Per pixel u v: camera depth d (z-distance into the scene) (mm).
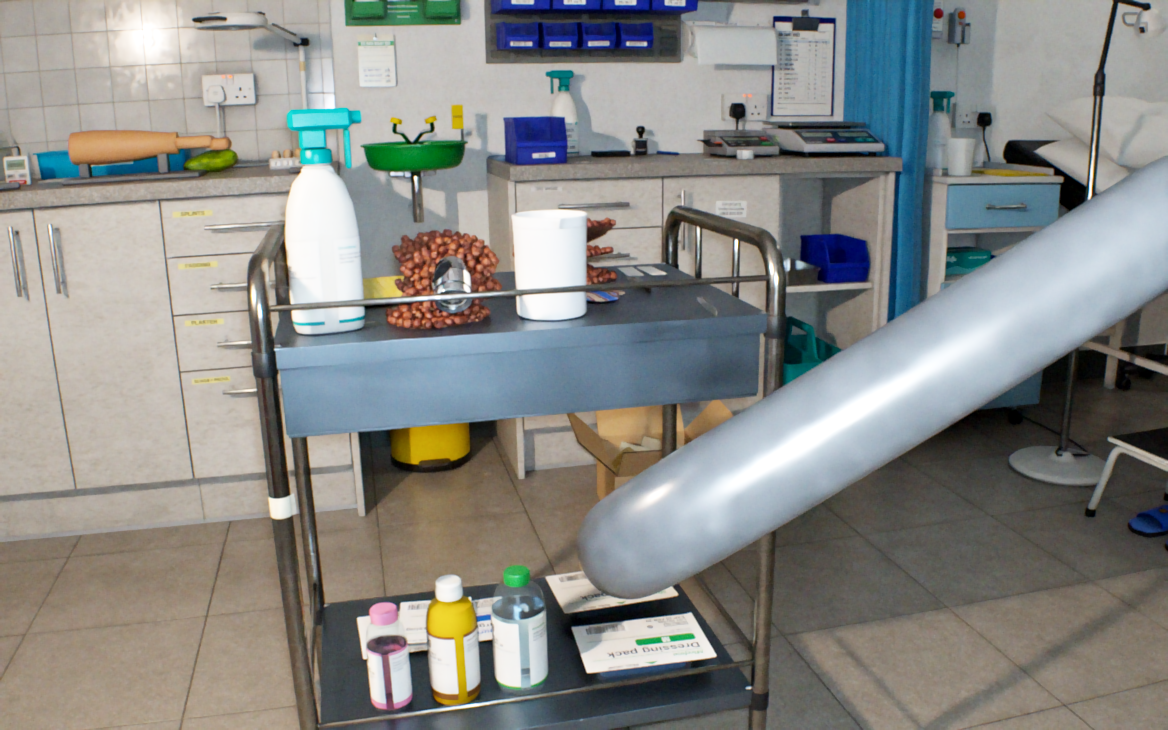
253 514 2602
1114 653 1879
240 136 2794
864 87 3065
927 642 1953
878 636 1982
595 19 2945
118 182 2296
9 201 2156
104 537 2484
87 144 2297
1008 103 3385
